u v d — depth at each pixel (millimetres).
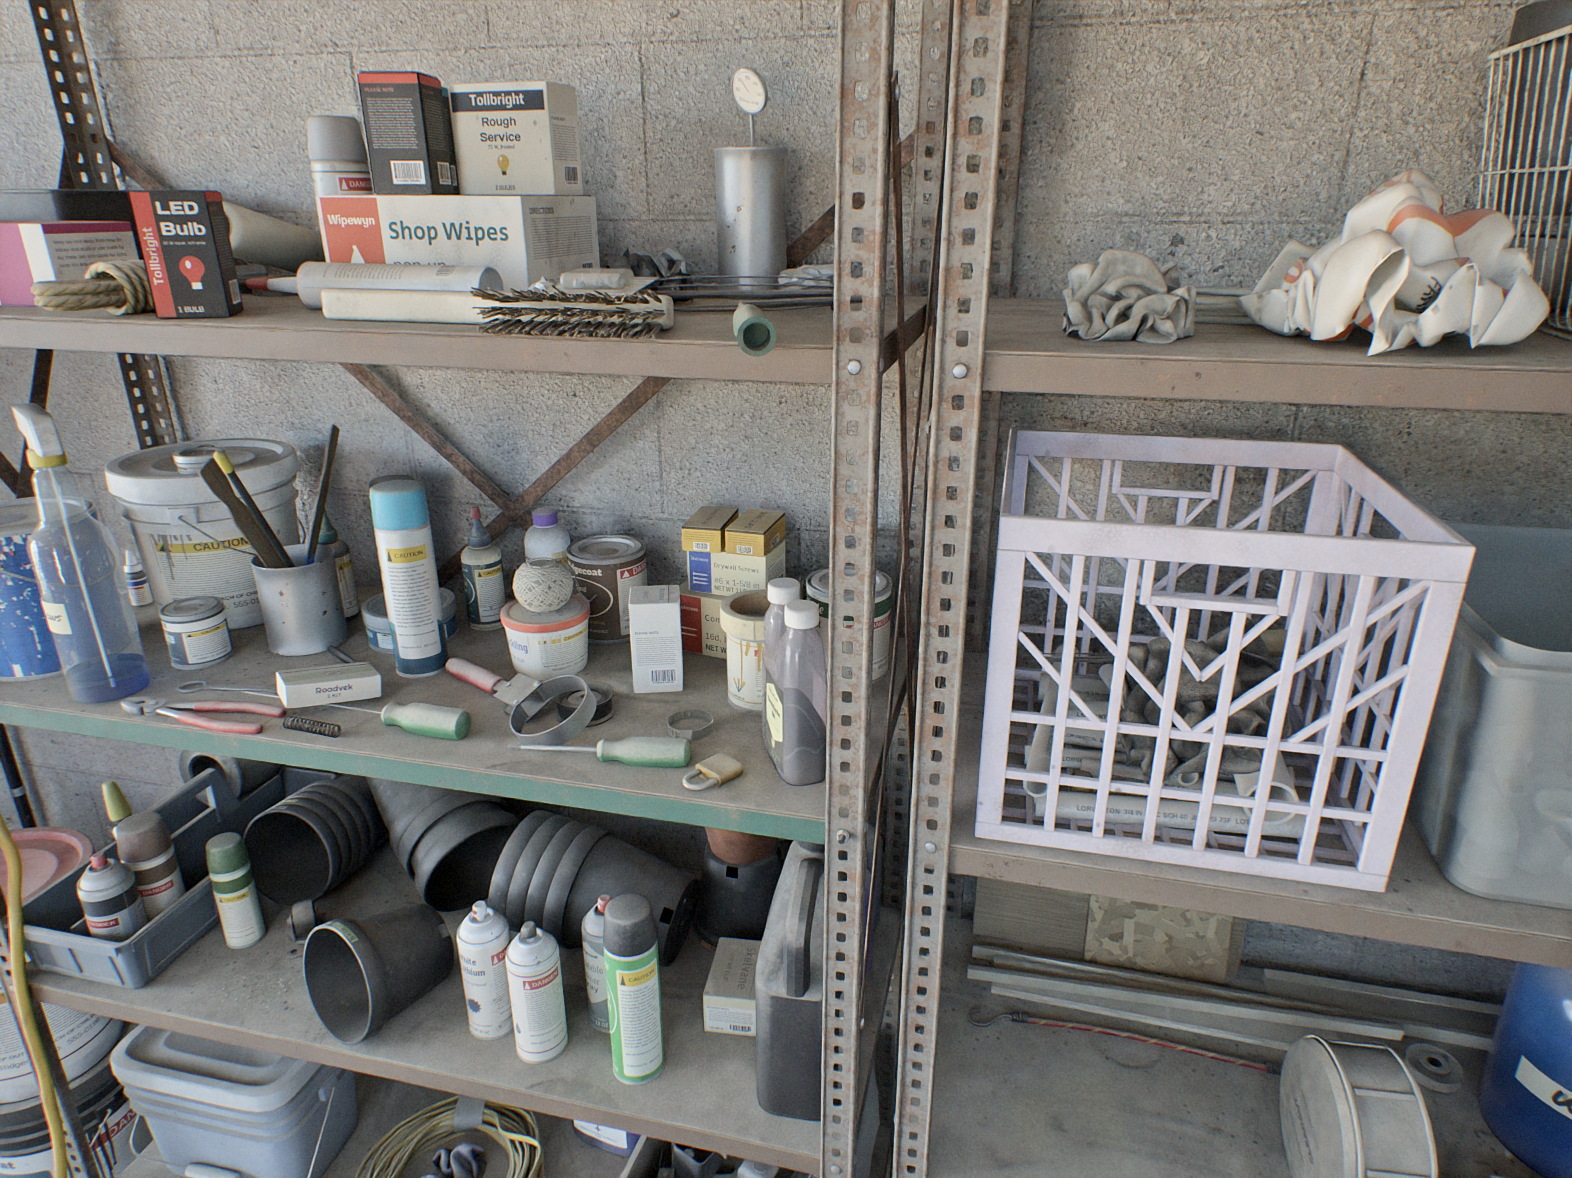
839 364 824
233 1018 1355
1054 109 1143
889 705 1097
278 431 1559
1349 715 1207
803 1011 1141
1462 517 1190
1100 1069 1273
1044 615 1360
